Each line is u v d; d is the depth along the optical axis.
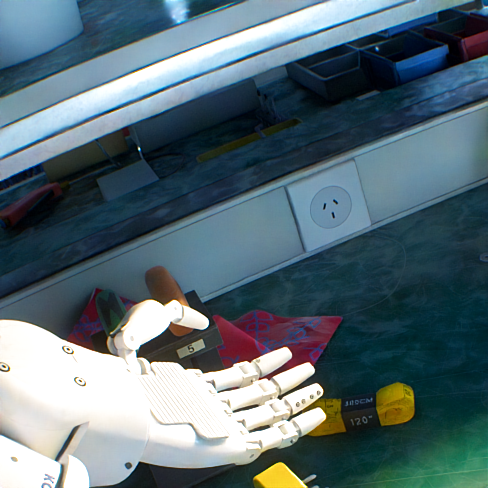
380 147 1.027
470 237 0.999
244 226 1.018
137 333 0.612
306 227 1.038
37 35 0.745
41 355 0.491
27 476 0.433
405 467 0.735
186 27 0.694
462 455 0.727
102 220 1.049
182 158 1.457
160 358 0.730
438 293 0.926
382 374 0.843
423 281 0.952
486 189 1.082
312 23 0.724
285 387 0.687
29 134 0.690
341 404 0.787
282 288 1.021
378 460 0.751
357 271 1.005
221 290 1.045
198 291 1.037
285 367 0.848
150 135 1.508
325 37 0.734
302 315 0.963
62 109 0.690
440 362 0.833
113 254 0.979
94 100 0.696
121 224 1.024
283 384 0.685
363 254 1.033
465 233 1.009
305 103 1.513
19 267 1.013
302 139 1.079
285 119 1.425
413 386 0.816
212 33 0.703
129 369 0.549
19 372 0.468
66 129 0.710
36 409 0.462
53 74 0.677
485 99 1.048
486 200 1.059
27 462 0.440
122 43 0.687
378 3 0.734
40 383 0.472
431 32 1.297
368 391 0.828
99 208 1.083
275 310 0.986
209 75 0.718
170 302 0.645
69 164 1.544
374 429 0.783
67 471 0.443
